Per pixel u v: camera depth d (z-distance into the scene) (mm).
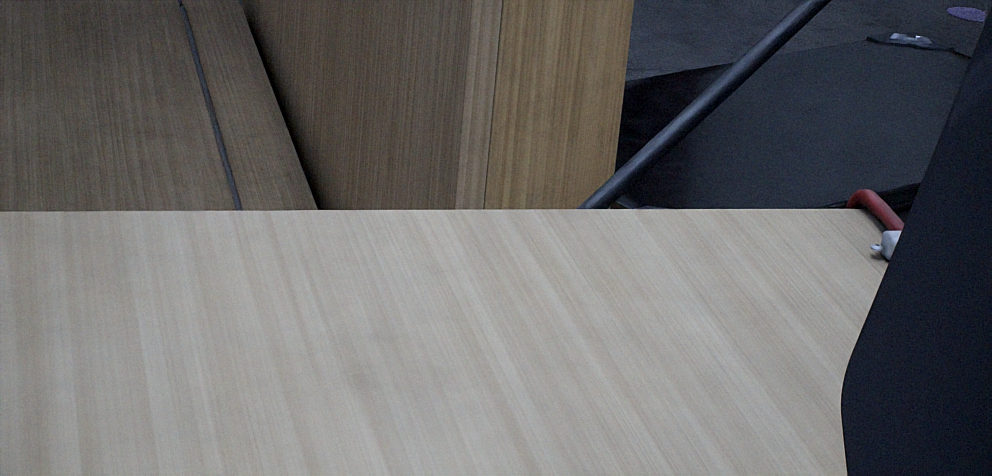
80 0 2387
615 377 488
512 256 551
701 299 536
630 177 661
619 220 582
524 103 1339
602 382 485
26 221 544
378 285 526
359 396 468
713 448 459
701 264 557
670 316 524
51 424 442
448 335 502
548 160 1359
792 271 559
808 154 2262
